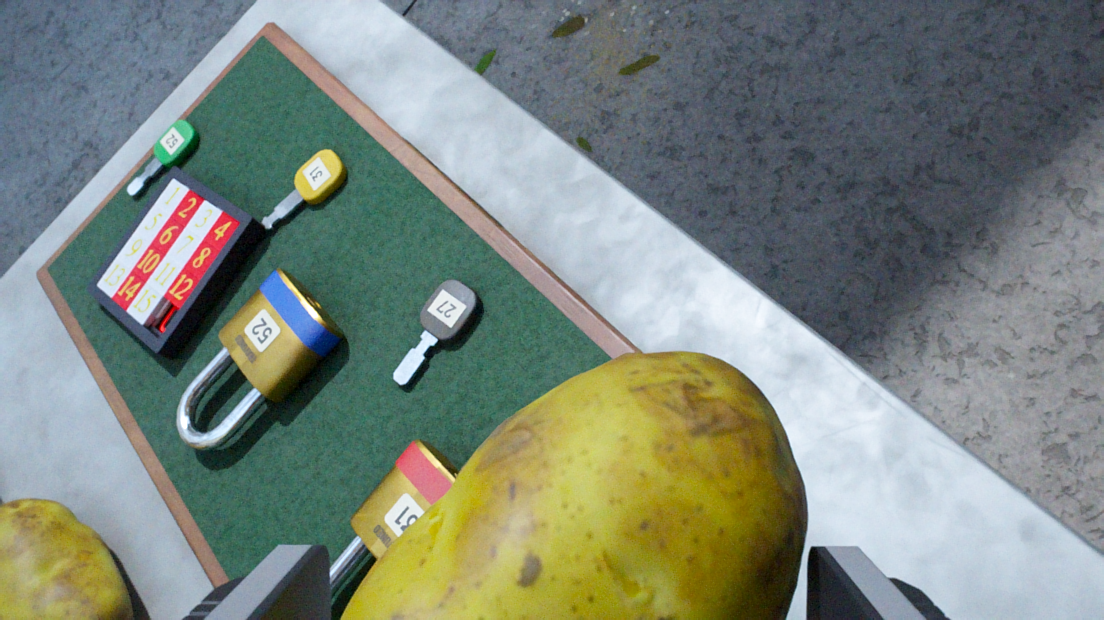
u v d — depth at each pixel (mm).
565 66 1242
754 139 1086
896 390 914
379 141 493
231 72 563
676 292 404
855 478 346
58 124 1658
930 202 973
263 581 131
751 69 1124
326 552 150
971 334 906
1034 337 882
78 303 537
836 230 1003
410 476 383
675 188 1103
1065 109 954
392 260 456
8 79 1783
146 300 498
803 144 1058
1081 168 925
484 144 480
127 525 477
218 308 491
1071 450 833
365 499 410
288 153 515
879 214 990
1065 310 880
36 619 418
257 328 447
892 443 345
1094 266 885
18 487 519
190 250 498
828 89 1072
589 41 1243
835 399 360
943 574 322
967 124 990
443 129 495
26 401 544
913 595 137
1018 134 963
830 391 362
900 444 344
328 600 151
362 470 417
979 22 1029
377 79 530
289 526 421
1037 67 983
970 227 946
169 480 461
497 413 400
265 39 562
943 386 898
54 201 1576
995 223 938
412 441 412
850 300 967
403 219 464
